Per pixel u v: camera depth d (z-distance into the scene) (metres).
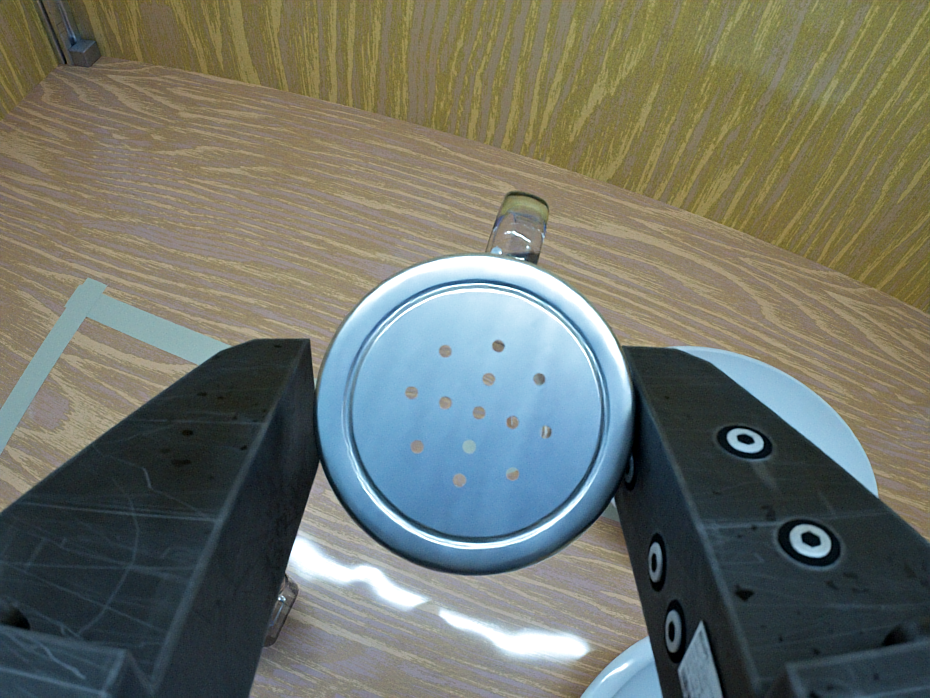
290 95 0.673
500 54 0.551
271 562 0.088
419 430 0.095
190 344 0.513
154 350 0.508
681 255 0.596
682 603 0.073
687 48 0.477
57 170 0.605
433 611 0.425
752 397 0.097
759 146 0.527
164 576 0.062
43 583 0.058
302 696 0.388
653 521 0.088
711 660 0.061
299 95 0.674
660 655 0.079
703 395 0.097
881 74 0.415
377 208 0.597
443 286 0.099
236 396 0.094
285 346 0.109
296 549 0.439
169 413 0.090
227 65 0.668
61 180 0.598
